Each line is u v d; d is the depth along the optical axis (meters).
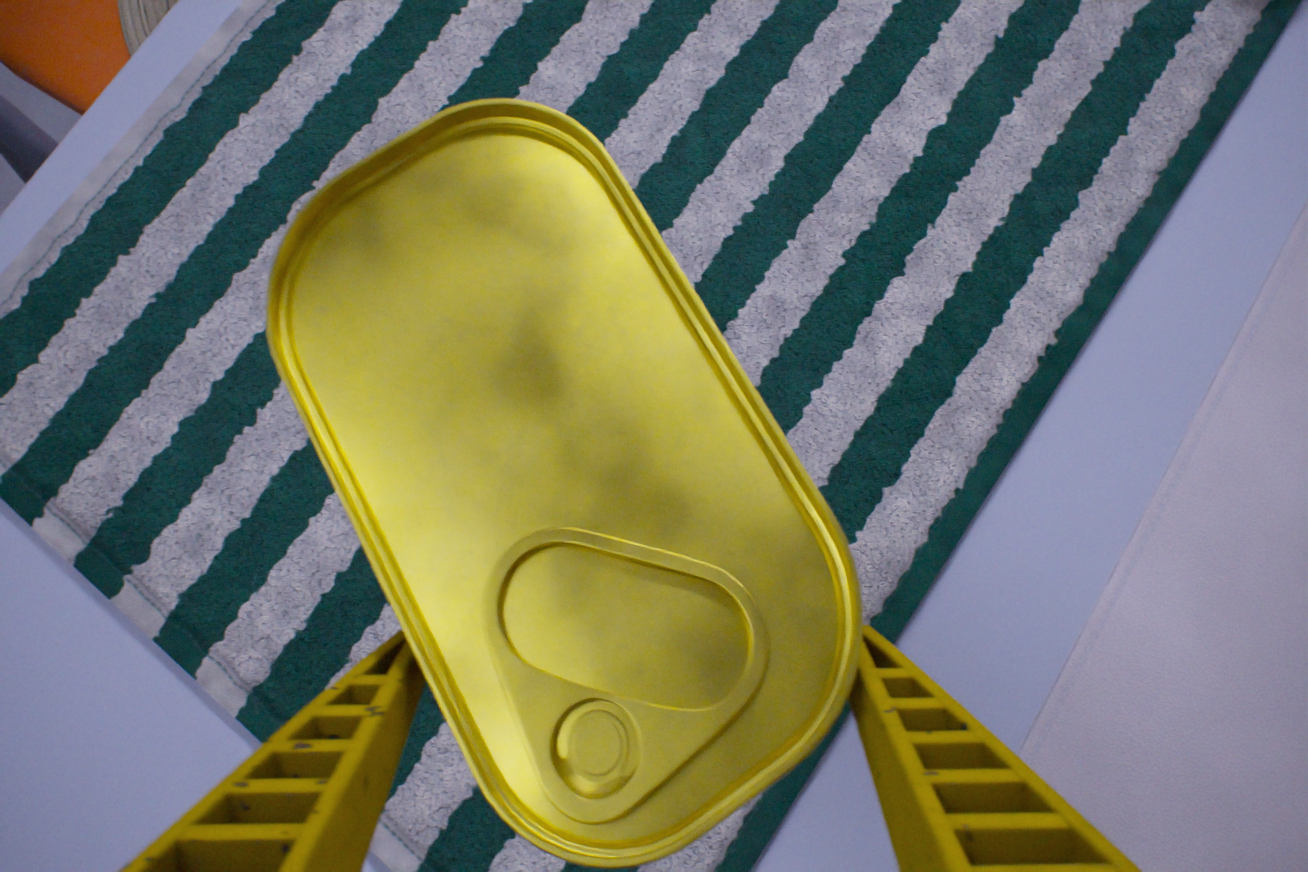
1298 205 0.421
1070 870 0.106
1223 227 0.419
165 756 0.374
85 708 0.378
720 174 0.420
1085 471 0.396
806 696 0.148
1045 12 0.437
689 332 0.164
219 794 0.121
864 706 0.148
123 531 0.388
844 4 0.438
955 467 0.392
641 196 0.418
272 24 0.437
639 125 0.426
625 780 0.145
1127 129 0.424
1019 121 0.425
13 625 0.385
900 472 0.392
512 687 0.148
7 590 0.388
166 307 0.408
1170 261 0.416
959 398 0.398
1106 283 0.409
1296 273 0.410
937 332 0.405
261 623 0.380
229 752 0.374
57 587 0.388
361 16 0.438
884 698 0.142
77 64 0.781
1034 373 0.401
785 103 0.428
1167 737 0.370
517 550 0.154
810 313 0.407
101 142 0.429
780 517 0.156
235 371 0.402
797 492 0.157
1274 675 0.375
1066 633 0.383
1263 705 0.373
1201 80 0.429
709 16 0.437
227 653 0.378
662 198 0.418
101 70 0.779
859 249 0.413
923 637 0.383
